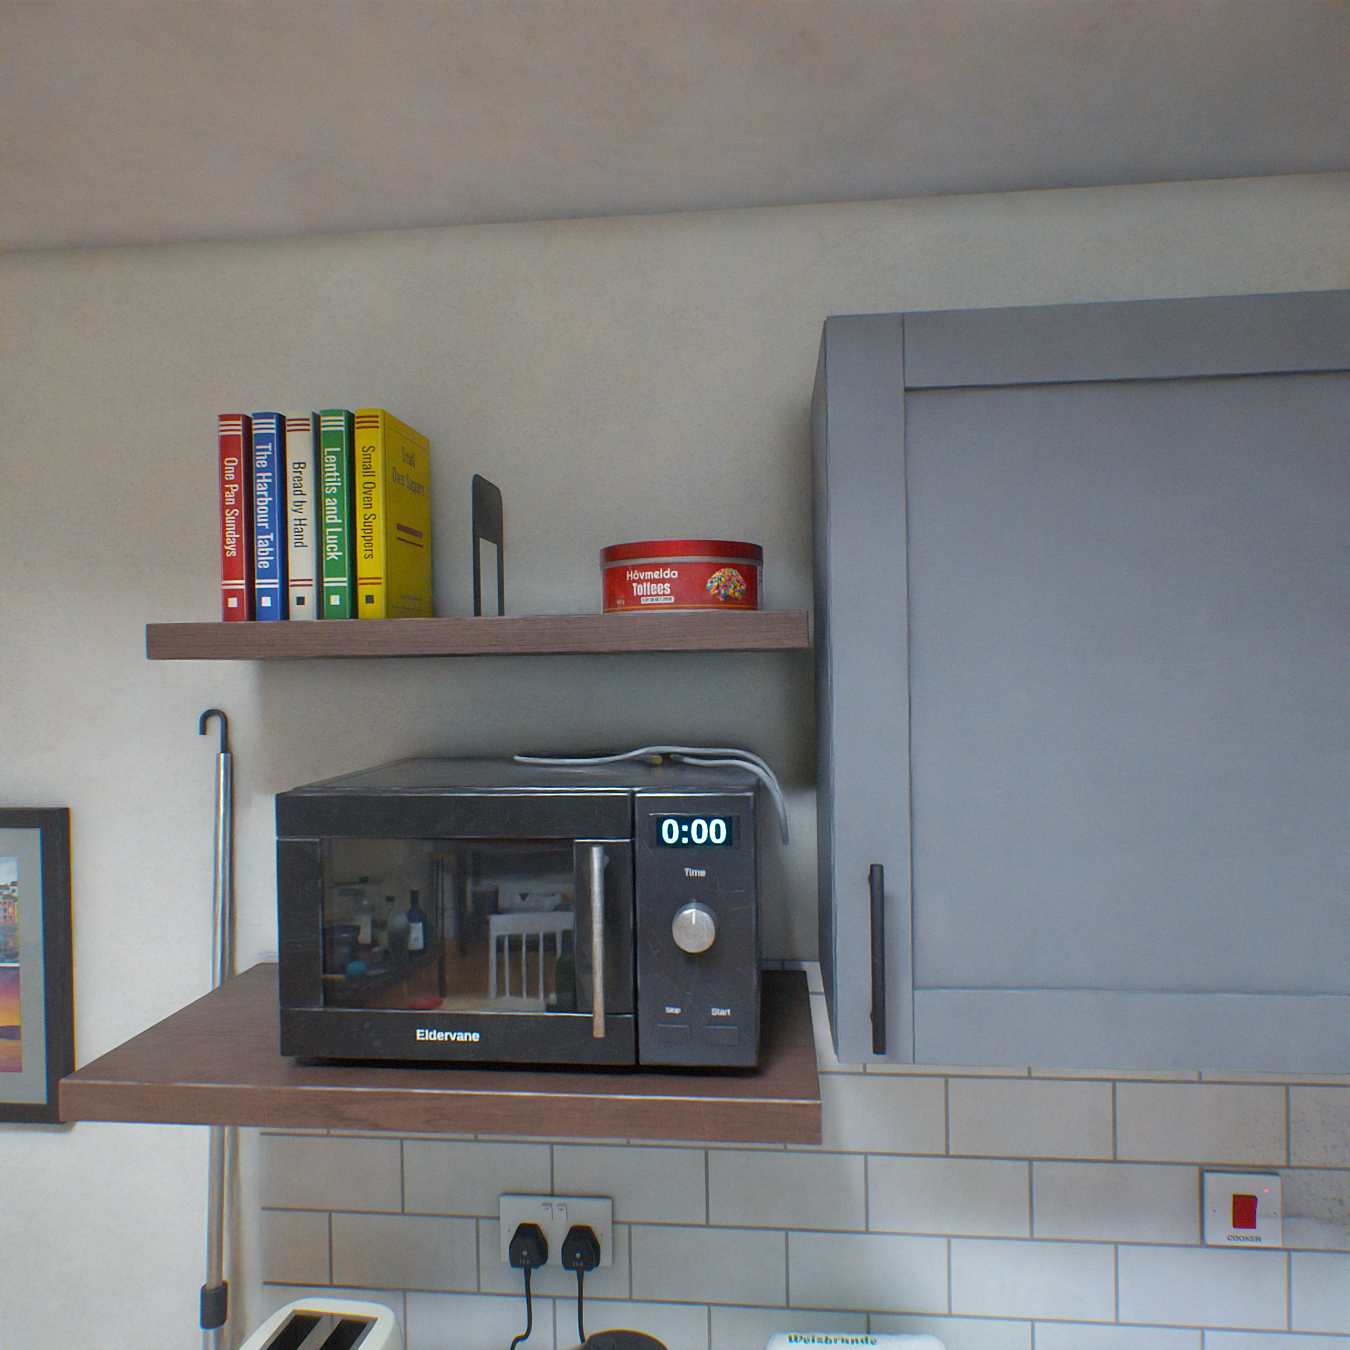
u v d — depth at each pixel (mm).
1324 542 899
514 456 1303
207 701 1349
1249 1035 903
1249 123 1130
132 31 1034
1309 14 999
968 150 1173
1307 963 905
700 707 1282
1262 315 895
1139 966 920
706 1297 1280
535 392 1299
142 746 1359
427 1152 1315
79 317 1361
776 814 1274
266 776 1341
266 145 1179
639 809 928
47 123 1152
